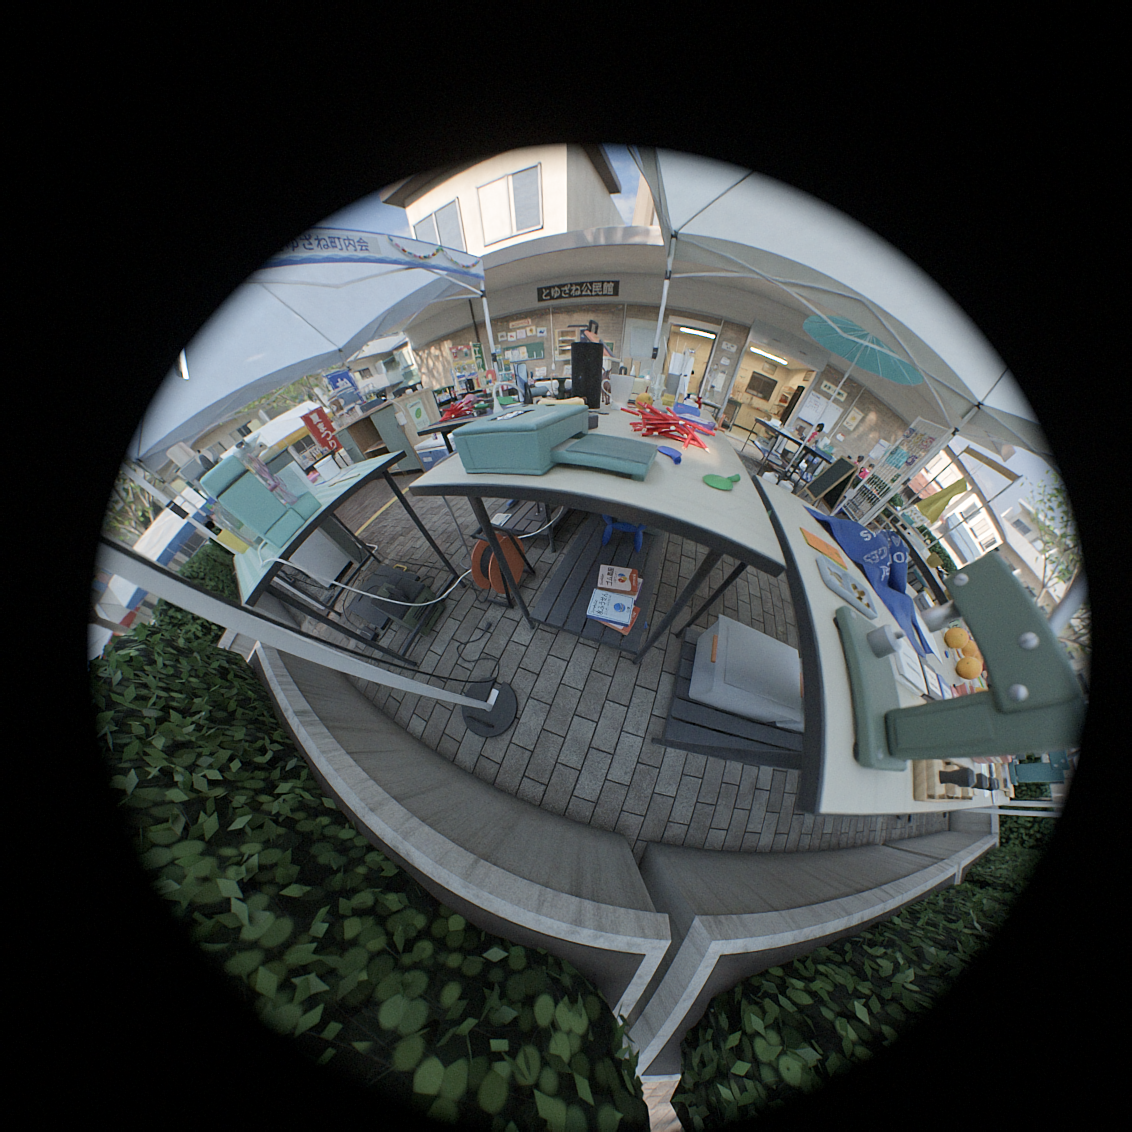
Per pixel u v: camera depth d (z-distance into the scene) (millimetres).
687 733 637
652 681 831
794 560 184
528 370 2908
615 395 437
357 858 155
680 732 639
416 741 655
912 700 111
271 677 298
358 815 221
